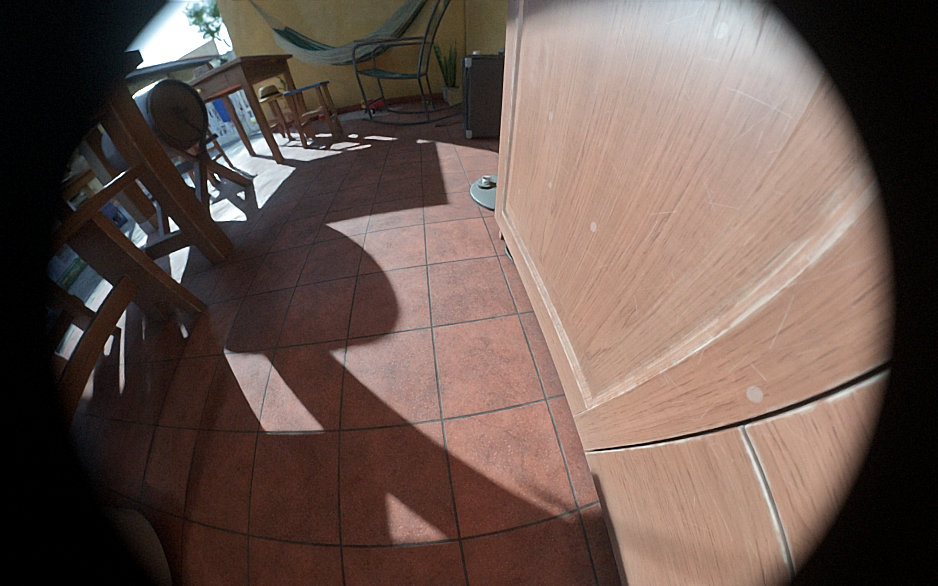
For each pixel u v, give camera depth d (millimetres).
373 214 793
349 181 992
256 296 571
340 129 1656
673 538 124
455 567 250
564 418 388
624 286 197
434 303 548
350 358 463
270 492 293
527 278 457
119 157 473
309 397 409
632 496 186
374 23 1701
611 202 193
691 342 134
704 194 105
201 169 791
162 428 320
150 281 391
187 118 626
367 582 227
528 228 412
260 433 356
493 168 1018
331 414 392
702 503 107
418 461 350
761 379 81
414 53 2065
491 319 520
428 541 273
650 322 171
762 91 52
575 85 190
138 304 428
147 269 364
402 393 422
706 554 90
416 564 251
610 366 235
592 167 207
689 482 122
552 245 331
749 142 69
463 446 366
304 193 957
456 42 2032
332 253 669
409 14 1298
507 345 481
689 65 81
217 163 884
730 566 69
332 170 1108
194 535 210
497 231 713
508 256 638
